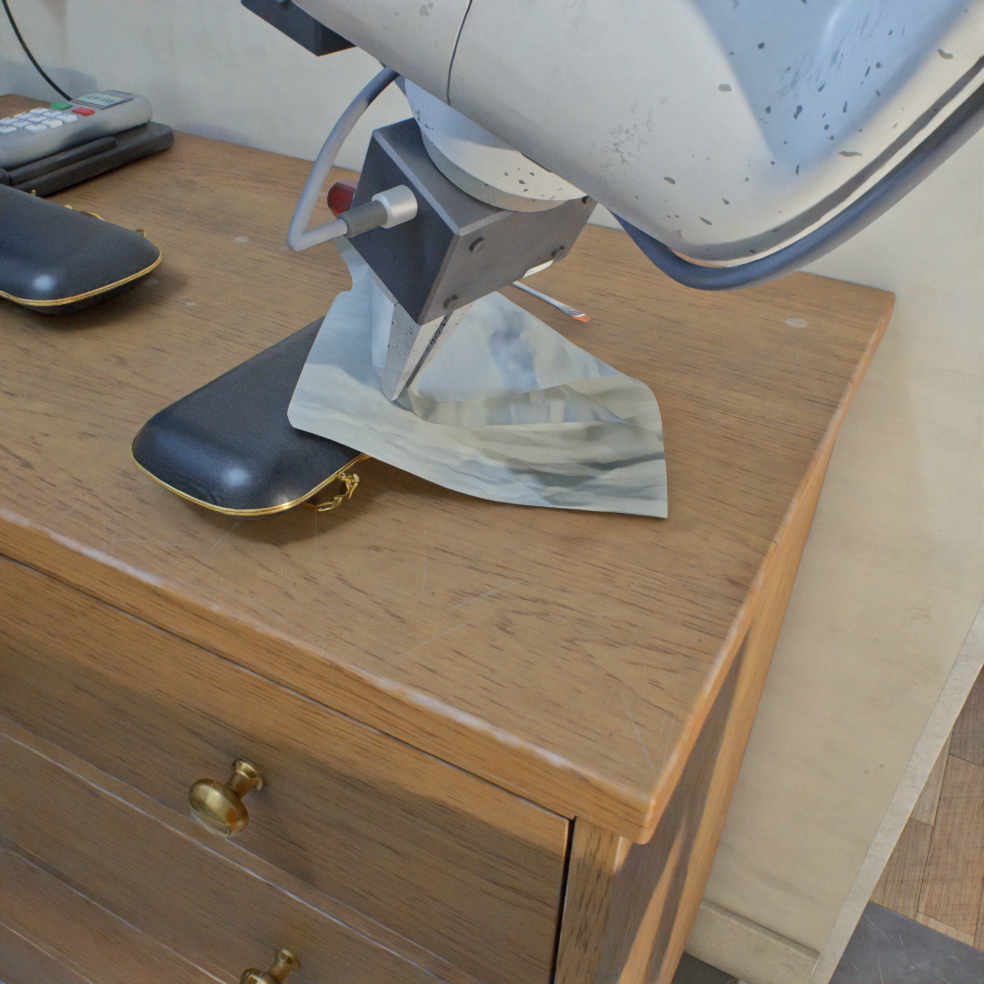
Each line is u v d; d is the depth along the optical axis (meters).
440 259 0.318
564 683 0.374
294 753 0.461
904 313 0.664
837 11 0.158
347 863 0.498
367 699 0.383
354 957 0.560
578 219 0.360
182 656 0.462
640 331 0.601
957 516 0.726
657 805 0.338
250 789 0.505
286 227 0.714
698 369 0.566
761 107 0.164
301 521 0.447
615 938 0.458
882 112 0.149
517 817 0.399
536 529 0.447
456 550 0.434
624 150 0.178
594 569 0.427
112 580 0.430
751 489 0.476
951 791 1.391
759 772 0.976
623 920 0.464
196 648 0.452
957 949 1.207
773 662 0.889
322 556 0.429
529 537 0.443
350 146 0.806
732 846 1.059
